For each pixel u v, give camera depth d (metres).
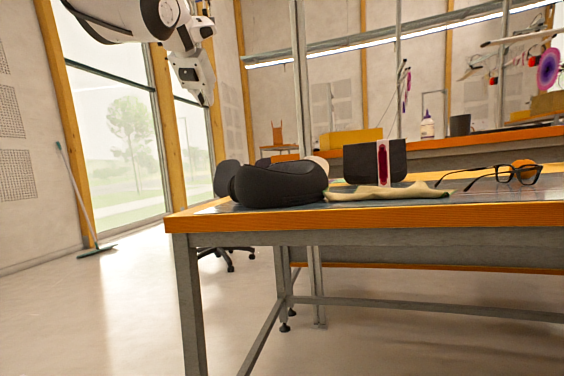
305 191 0.723
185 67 0.818
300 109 1.554
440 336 1.532
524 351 1.424
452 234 0.619
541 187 0.715
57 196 3.681
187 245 0.762
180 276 0.777
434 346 1.461
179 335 1.711
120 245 3.944
